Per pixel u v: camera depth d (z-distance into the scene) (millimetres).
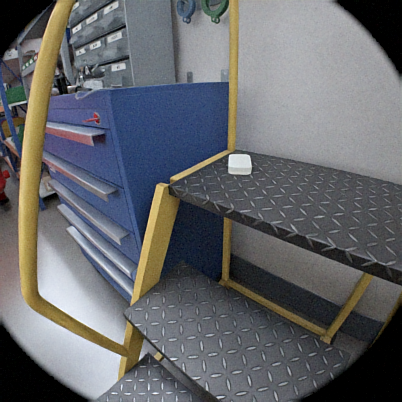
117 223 586
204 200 392
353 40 430
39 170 252
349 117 514
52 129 550
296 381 302
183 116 527
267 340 377
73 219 852
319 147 597
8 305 921
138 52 630
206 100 581
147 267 471
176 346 378
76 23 737
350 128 523
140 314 440
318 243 277
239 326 408
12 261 1215
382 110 455
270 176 465
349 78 477
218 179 463
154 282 508
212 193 407
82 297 1006
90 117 442
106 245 706
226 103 664
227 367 339
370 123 486
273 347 364
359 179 434
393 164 483
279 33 536
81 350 769
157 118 463
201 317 431
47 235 1459
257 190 410
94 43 702
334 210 336
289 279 870
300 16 482
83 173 583
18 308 916
